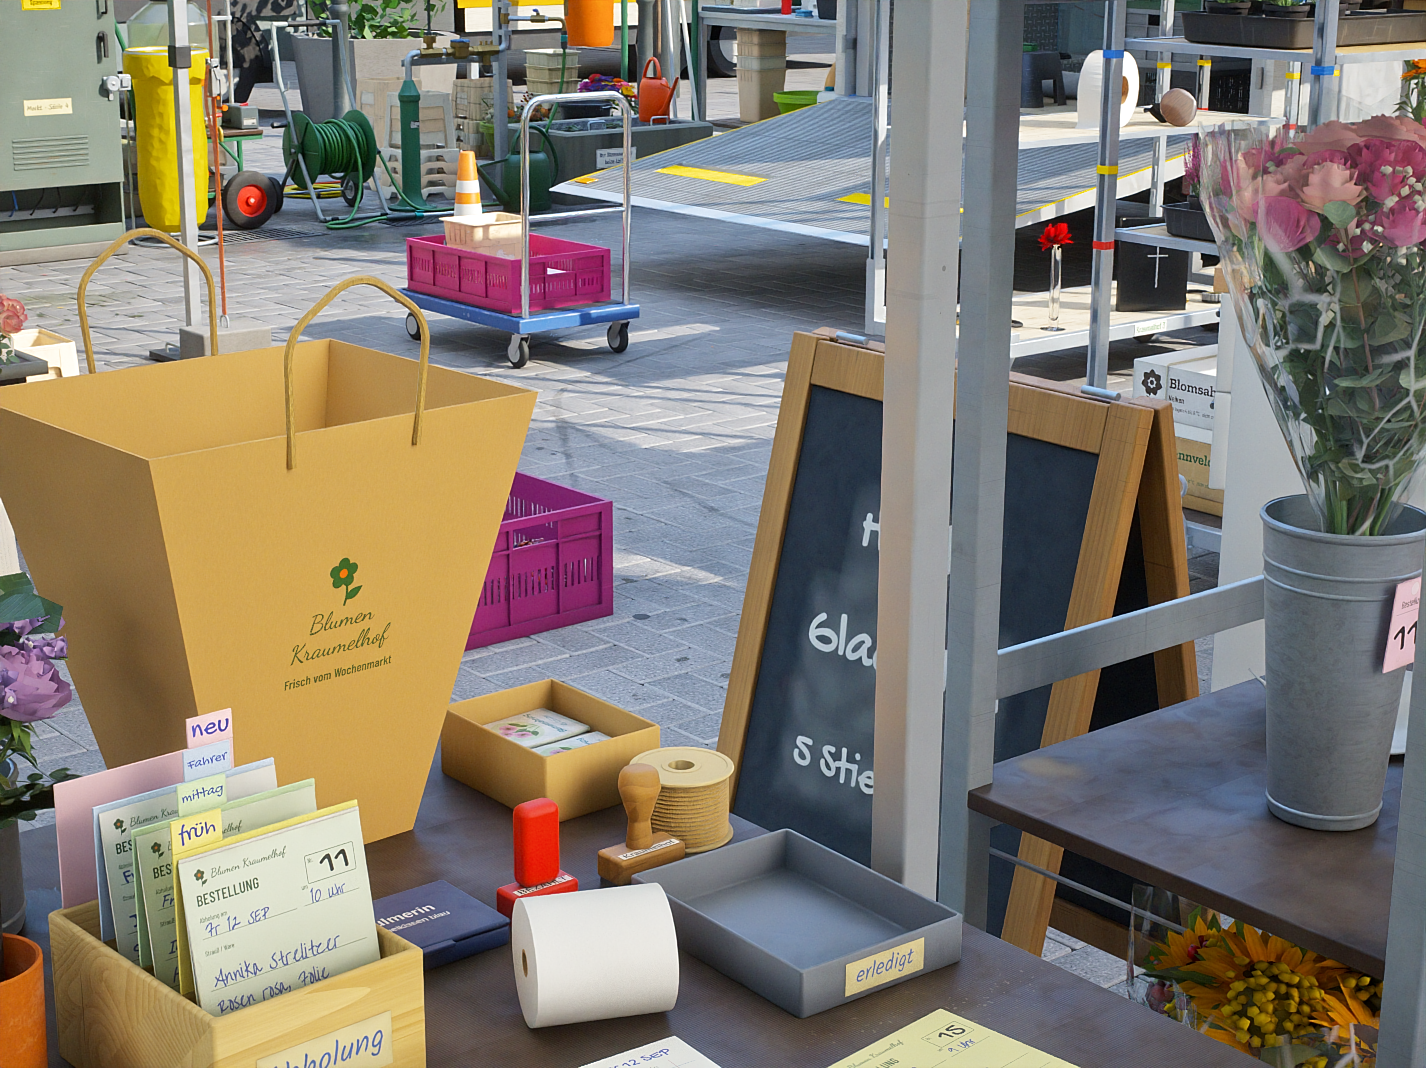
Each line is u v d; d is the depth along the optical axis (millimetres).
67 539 1441
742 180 8864
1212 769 1896
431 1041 1277
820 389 2853
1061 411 2554
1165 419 2500
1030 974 1361
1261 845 1747
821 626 2830
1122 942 2898
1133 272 7266
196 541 1350
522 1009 1307
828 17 12326
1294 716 1754
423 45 14405
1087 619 2510
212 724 1279
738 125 12958
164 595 1366
